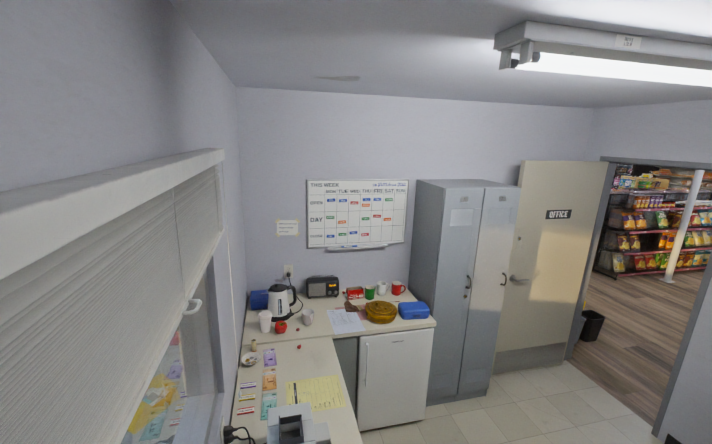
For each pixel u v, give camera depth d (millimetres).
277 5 763
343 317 2270
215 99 1336
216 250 1251
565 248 2825
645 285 5044
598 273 5456
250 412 1476
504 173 2769
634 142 2510
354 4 744
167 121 711
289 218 2430
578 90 1868
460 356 2562
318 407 1514
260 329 2105
